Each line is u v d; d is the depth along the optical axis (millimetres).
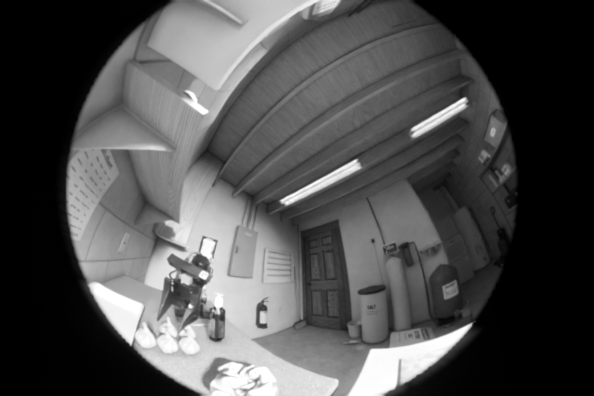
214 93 475
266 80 820
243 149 1446
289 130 1266
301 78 814
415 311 514
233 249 1416
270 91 912
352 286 1399
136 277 258
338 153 1236
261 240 1947
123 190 164
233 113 1059
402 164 1282
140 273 333
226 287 1095
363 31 333
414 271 883
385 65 553
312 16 98
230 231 1586
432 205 1519
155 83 65
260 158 1574
